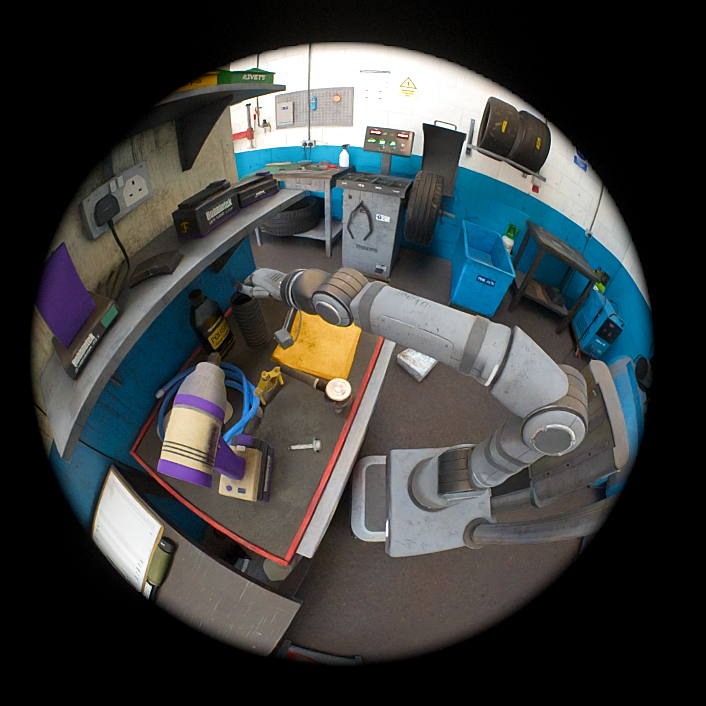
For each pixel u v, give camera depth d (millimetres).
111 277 295
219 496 393
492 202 1774
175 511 624
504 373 199
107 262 280
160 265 265
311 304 330
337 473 455
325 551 973
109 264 287
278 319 673
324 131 1781
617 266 1253
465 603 688
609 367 1136
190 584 239
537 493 333
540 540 213
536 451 208
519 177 1413
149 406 492
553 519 211
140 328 227
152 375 487
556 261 1823
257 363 585
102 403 338
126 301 247
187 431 211
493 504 476
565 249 1415
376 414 1452
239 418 499
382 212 1694
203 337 499
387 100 1316
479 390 1546
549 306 1809
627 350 1145
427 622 641
